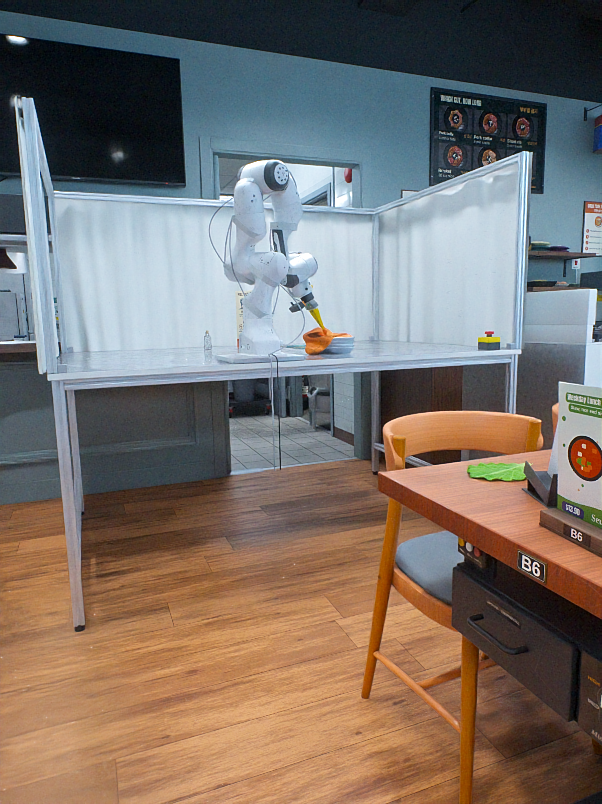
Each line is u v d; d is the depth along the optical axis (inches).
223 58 133.09
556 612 32.99
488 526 32.56
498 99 161.16
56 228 111.73
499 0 157.65
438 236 116.03
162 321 123.03
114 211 116.67
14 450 128.20
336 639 72.05
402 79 150.30
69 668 67.27
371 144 149.61
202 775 51.05
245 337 81.97
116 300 119.56
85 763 52.74
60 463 71.38
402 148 153.03
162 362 83.58
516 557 30.18
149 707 60.18
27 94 116.85
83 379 71.02
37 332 68.31
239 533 108.28
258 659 68.20
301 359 81.61
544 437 104.00
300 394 231.84
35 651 70.90
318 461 160.74
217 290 126.85
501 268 99.92
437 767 51.36
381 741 54.64
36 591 86.74
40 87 117.53
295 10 137.65
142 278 120.86
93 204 115.30
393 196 154.01
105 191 127.75
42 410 129.19
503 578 37.35
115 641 72.72
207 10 130.38
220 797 48.66
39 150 81.34
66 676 65.76
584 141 175.17
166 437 140.39
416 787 49.24
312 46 140.36
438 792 48.67
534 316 103.66
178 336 124.98
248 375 78.93
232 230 126.37
